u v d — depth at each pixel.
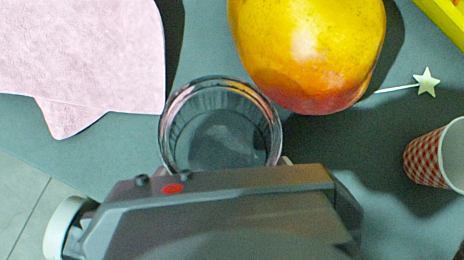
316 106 0.242
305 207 0.121
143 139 0.254
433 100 0.362
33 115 0.215
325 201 0.127
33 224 0.828
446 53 0.358
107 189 0.249
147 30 0.227
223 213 0.112
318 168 0.147
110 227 0.109
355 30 0.201
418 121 0.359
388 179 0.357
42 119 0.218
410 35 0.335
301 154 0.314
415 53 0.342
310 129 0.313
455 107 0.375
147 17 0.224
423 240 0.390
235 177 0.131
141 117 0.250
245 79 0.279
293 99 0.232
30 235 0.829
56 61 0.206
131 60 0.231
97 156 0.241
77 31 0.209
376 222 0.360
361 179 0.344
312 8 0.186
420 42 0.342
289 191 0.130
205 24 0.255
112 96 0.232
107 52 0.223
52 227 0.707
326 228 0.111
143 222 0.102
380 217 0.361
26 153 0.218
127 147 0.250
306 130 0.311
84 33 0.212
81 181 0.239
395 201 0.365
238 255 0.063
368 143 0.340
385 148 0.349
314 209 0.120
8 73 0.193
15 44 0.193
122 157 0.250
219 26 0.260
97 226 0.106
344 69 0.215
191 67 0.258
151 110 0.250
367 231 0.358
